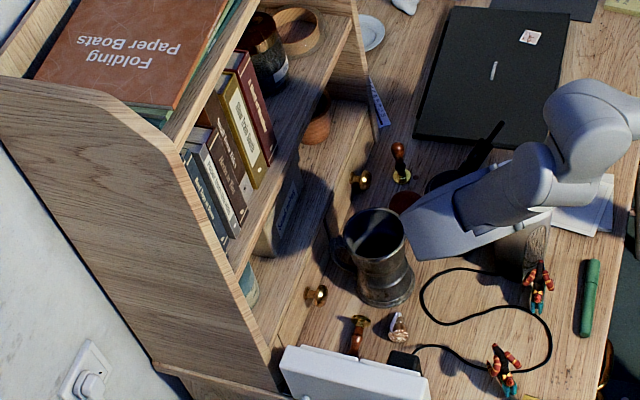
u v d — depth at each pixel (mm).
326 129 1428
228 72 1048
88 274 1185
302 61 1293
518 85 1557
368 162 1537
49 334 1126
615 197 1413
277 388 1295
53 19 1003
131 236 1050
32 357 1101
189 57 935
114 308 1261
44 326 1113
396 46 1691
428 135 1527
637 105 865
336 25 1326
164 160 887
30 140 945
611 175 1427
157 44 956
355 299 1382
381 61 1675
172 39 956
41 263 1085
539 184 890
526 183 907
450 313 1341
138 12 992
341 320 1364
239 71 1050
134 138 872
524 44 1611
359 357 1323
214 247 1016
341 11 1329
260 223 1141
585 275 1340
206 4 981
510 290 1347
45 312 1110
